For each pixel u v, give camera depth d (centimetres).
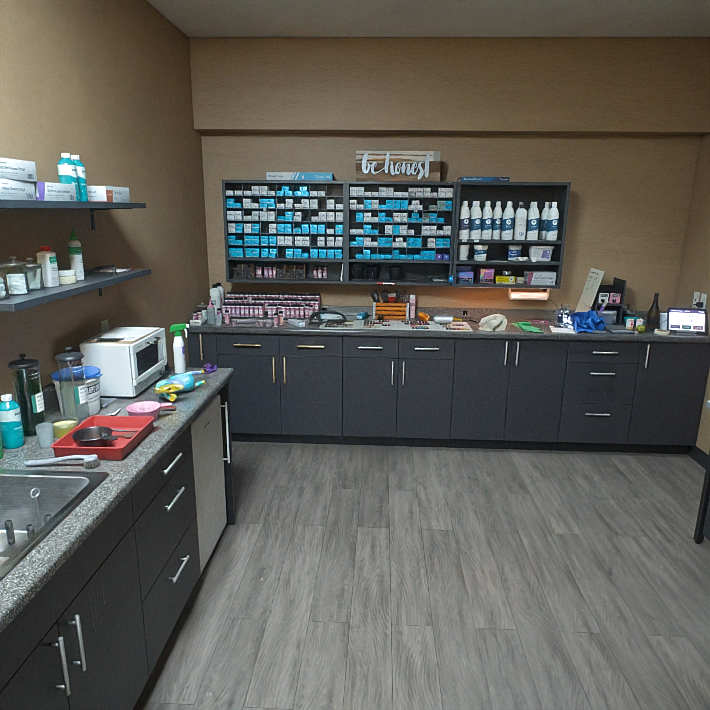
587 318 405.8
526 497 355.8
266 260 427.1
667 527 323.7
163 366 279.9
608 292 441.6
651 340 391.2
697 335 395.6
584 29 371.4
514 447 426.7
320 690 211.6
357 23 364.5
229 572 279.4
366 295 455.4
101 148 279.4
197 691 210.5
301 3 330.0
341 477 379.6
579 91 395.6
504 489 365.7
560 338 393.7
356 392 413.6
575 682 216.4
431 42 392.1
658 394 403.7
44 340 235.5
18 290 196.5
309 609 254.2
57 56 240.3
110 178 289.2
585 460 409.7
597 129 401.2
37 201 191.0
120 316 303.7
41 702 138.0
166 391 243.9
